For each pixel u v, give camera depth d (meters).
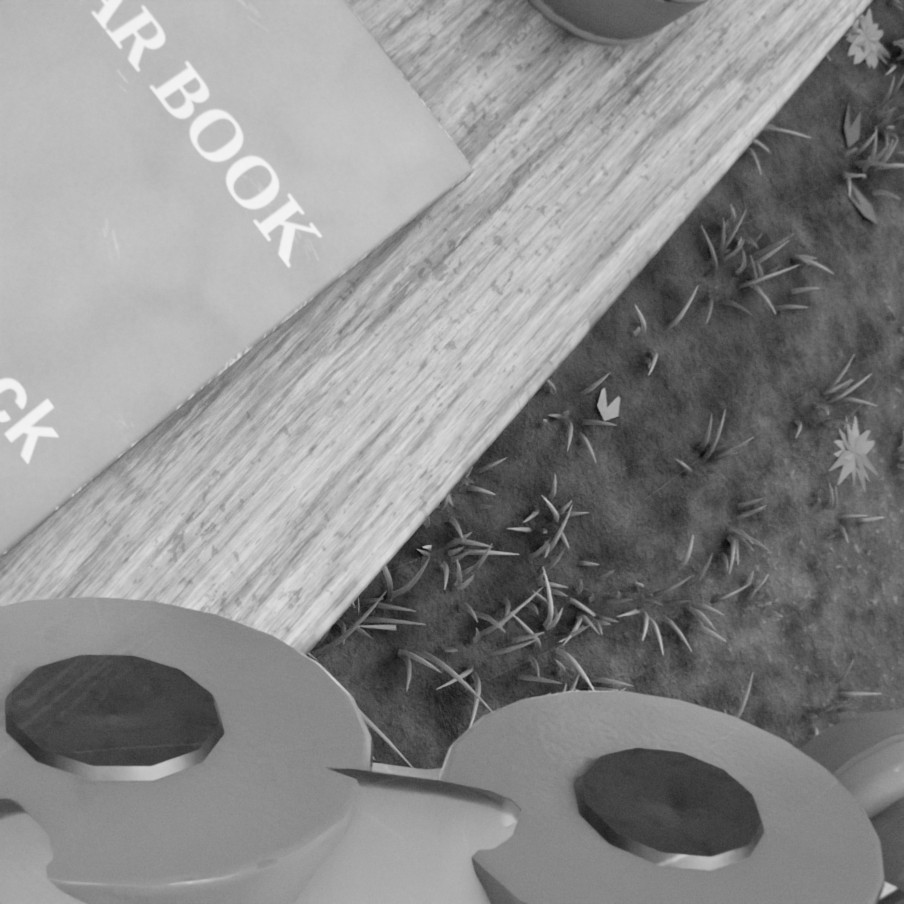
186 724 0.063
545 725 0.069
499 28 0.436
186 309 0.382
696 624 1.317
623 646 1.297
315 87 0.398
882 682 1.411
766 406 1.370
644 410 1.316
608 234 0.446
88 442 0.371
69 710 0.063
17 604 0.072
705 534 1.335
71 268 0.371
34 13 0.370
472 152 0.430
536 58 0.440
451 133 0.428
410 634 1.223
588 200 0.444
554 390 1.271
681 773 0.066
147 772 0.060
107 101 0.376
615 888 0.058
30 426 0.366
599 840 0.061
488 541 1.253
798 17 0.482
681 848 0.060
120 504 0.388
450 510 1.241
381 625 1.137
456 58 0.430
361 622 1.129
